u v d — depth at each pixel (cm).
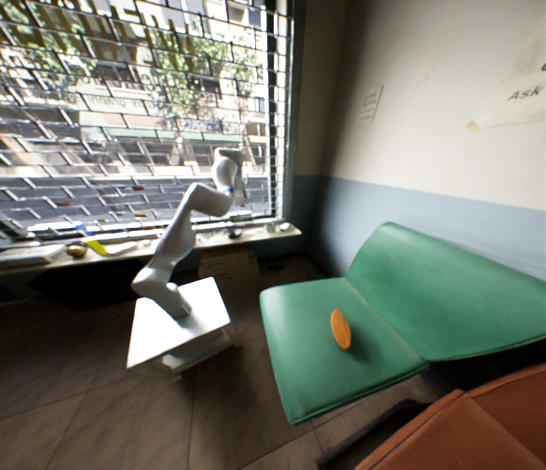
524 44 35.7
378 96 67.0
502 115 40.3
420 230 64.1
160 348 56.0
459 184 50.6
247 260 122.6
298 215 138.6
